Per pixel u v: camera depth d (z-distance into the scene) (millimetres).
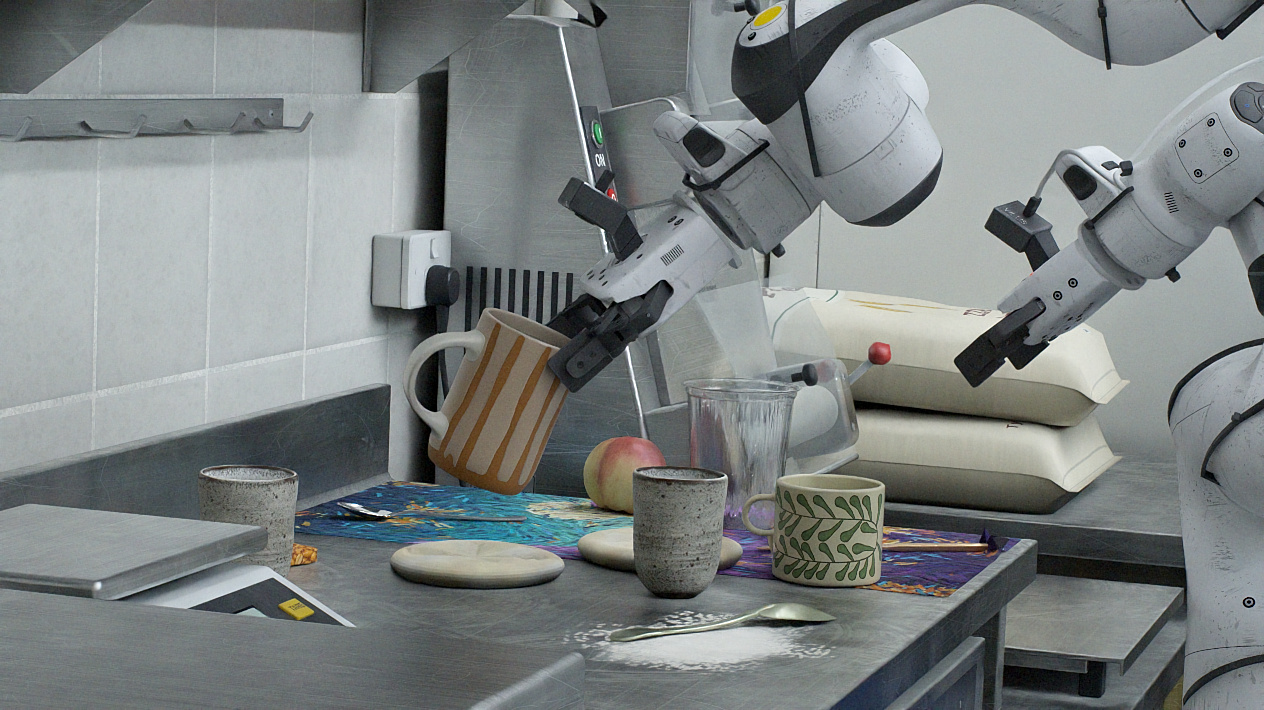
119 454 2436
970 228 4257
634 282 2146
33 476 2303
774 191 2167
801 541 2477
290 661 1613
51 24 2218
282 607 1987
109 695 1513
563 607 2346
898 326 3627
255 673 1579
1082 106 4188
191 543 1974
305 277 2812
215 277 2628
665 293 2149
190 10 2544
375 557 2539
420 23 2894
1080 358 3574
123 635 1665
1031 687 2959
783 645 2224
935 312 3761
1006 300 2484
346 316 2911
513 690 1569
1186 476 1975
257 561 2286
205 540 1988
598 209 2162
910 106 2106
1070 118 4195
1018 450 3566
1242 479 1865
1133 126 4167
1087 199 2437
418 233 2981
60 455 2382
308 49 2781
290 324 2786
